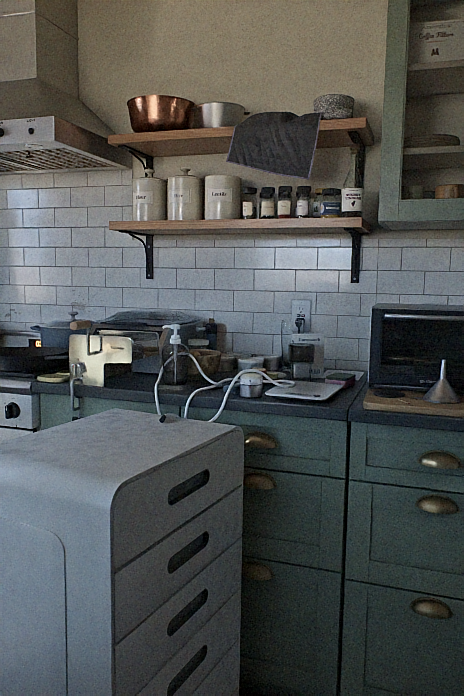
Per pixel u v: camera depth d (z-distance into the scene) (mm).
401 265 1986
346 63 1980
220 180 1962
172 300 2270
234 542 1464
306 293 2100
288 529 1587
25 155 2059
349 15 1961
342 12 1967
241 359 2007
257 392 1571
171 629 1235
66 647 1084
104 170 2307
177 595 1227
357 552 1525
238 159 1870
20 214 2448
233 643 1502
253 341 2183
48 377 1750
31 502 1091
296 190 2080
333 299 2072
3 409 1801
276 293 2135
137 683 1117
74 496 1042
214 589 1377
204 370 1788
